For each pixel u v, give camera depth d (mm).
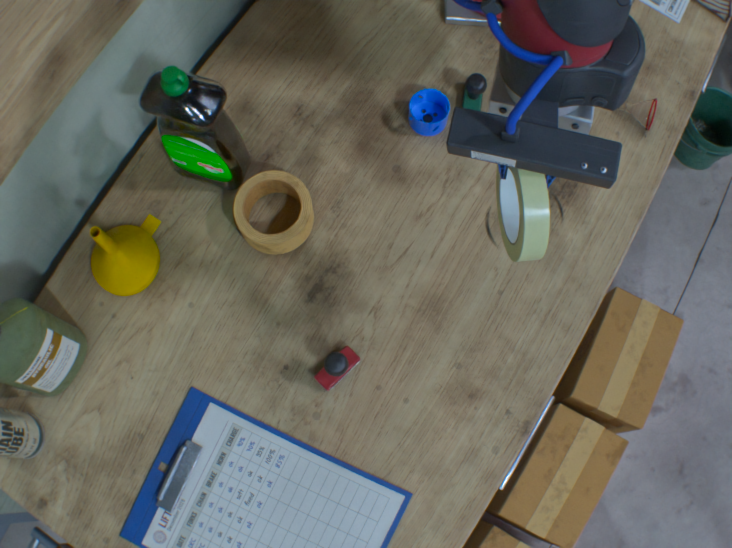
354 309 1004
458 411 970
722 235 1992
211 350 986
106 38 851
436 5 1131
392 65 1101
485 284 1015
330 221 1035
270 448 950
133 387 971
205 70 1096
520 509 1497
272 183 1011
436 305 1007
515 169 709
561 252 1028
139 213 1035
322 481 940
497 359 989
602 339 1594
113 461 944
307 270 1017
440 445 958
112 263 961
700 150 1907
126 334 989
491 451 957
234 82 1090
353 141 1067
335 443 957
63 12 744
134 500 931
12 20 673
